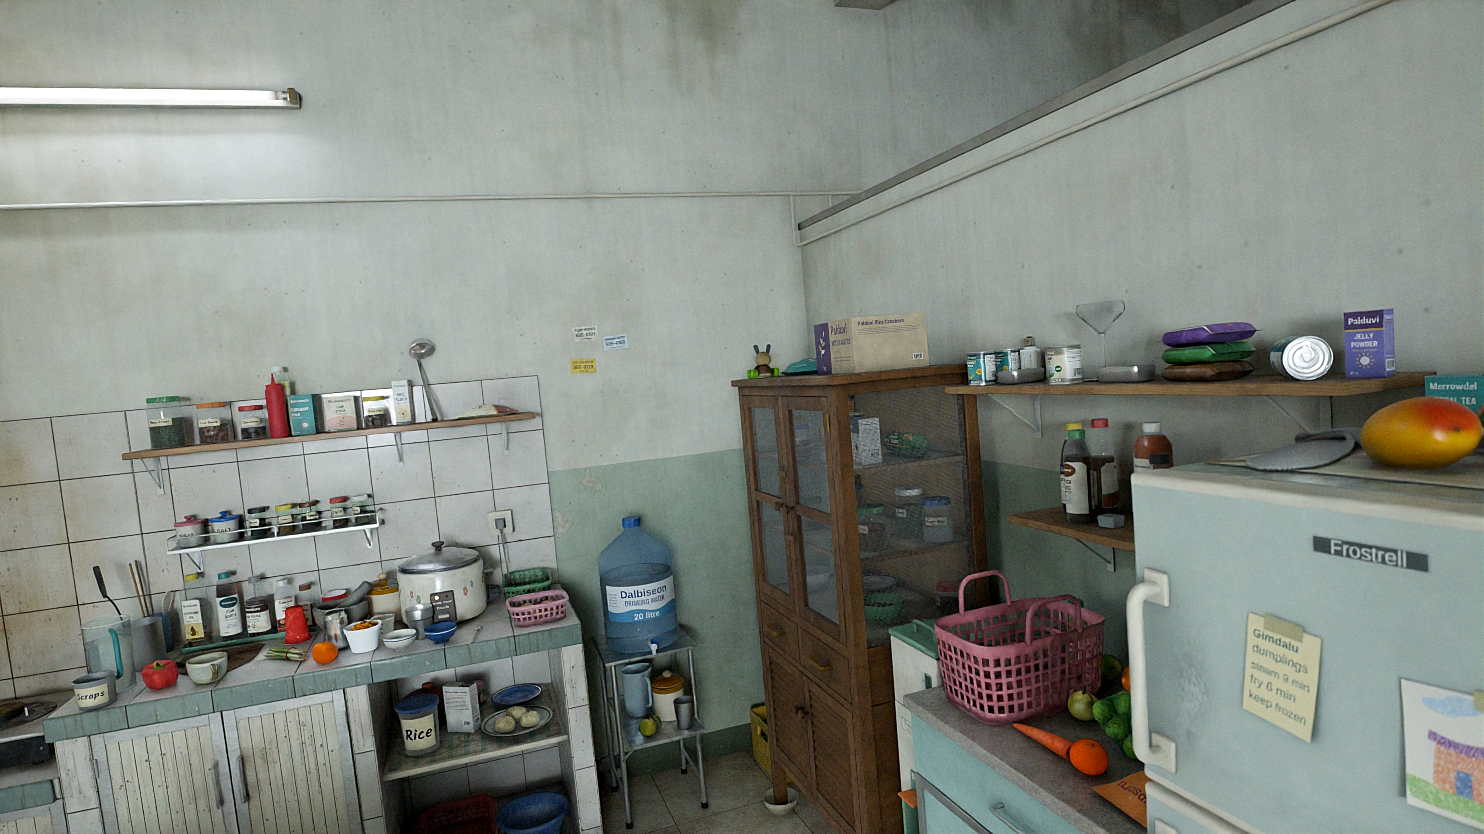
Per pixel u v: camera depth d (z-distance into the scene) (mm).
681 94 3109
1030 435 2082
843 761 2243
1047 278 1962
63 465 2477
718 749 3252
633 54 3041
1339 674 735
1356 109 1256
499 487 2924
